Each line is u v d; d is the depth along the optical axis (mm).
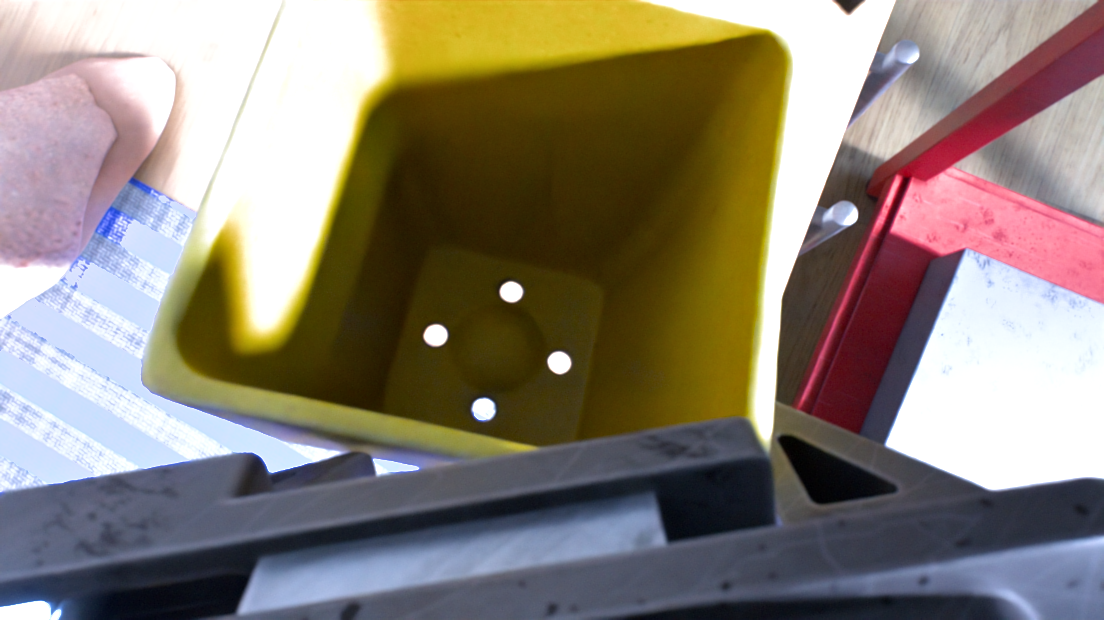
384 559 77
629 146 175
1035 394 919
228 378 125
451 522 80
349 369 180
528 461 83
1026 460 913
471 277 207
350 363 180
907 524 67
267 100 122
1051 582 65
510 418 196
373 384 190
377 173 183
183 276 111
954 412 921
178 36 317
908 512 68
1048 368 920
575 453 83
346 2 146
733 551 67
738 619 64
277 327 144
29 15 321
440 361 199
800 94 134
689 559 67
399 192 194
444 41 156
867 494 114
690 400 144
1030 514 66
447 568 75
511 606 66
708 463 78
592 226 199
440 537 79
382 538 80
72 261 298
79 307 308
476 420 195
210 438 302
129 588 81
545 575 68
